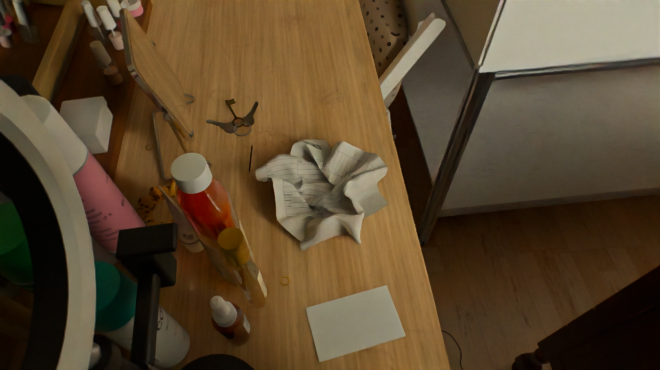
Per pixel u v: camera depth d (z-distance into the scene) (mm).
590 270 1323
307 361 475
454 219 1434
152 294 309
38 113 320
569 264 1335
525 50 726
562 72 801
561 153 1299
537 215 1437
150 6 854
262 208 590
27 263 322
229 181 617
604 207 1450
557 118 1381
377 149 646
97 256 510
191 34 815
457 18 820
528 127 1361
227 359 468
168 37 811
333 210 558
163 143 661
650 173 1251
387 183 610
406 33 905
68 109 622
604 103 1415
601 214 1435
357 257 546
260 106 702
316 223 536
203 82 738
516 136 1341
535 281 1306
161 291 525
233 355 481
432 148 1319
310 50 781
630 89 1450
